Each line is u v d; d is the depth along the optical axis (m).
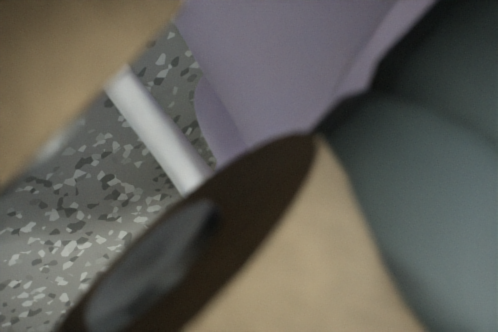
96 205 0.227
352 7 0.080
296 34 0.086
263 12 0.091
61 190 0.218
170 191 0.235
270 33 0.090
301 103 0.086
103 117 0.209
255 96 0.095
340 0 0.081
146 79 0.206
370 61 0.075
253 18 0.093
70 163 0.214
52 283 0.239
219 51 0.102
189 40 0.115
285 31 0.088
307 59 0.085
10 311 0.240
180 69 0.209
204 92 0.115
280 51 0.089
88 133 0.210
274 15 0.089
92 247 0.237
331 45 0.082
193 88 0.214
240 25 0.096
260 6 0.092
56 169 0.213
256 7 0.092
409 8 0.073
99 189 0.223
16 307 0.240
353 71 0.077
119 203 0.230
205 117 0.113
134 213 0.235
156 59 0.204
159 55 0.203
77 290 0.246
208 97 0.114
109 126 0.211
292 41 0.087
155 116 0.105
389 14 0.074
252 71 0.095
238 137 0.108
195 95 0.118
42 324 0.249
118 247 0.241
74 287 0.244
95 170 0.219
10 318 0.242
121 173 0.223
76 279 0.242
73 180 0.218
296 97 0.087
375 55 0.075
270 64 0.091
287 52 0.088
